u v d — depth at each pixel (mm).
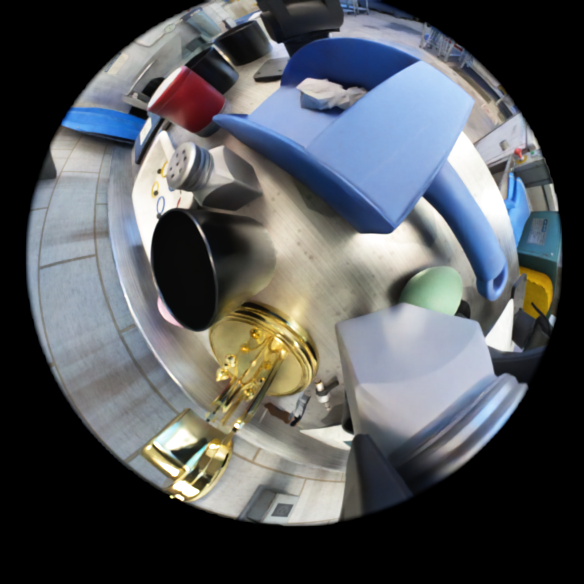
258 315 165
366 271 149
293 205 160
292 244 166
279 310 178
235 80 146
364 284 151
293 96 131
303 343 162
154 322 187
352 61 59
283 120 141
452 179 58
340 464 138
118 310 169
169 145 154
